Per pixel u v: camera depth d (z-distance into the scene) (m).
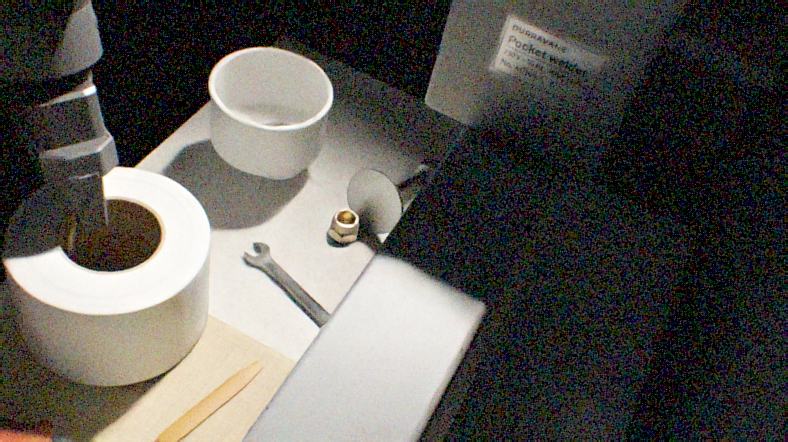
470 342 0.510
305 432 0.449
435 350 0.497
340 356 0.483
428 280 0.530
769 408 0.627
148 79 2.234
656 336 0.870
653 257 0.941
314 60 1.056
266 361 0.769
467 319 0.516
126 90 2.193
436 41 1.433
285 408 0.456
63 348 0.689
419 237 0.551
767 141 1.169
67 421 0.703
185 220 0.720
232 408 0.734
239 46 2.386
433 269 0.536
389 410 0.466
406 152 0.980
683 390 0.907
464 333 0.509
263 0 2.540
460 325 0.512
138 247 0.768
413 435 0.460
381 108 1.021
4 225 1.861
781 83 1.311
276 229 0.871
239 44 2.392
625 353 0.849
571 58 0.552
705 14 1.203
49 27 0.615
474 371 0.803
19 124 0.694
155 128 2.125
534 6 0.542
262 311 0.804
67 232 0.713
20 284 0.656
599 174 1.453
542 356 0.828
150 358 0.714
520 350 0.828
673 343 1.083
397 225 0.556
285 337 0.790
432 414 0.475
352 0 1.406
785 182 0.940
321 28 2.506
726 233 1.111
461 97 0.613
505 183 0.598
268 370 0.763
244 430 0.724
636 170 1.415
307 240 0.869
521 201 0.590
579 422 0.788
